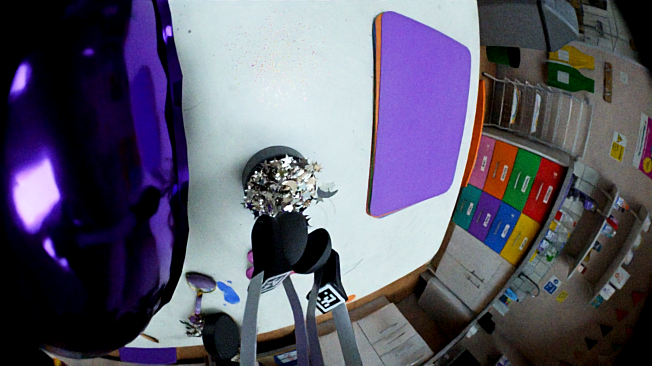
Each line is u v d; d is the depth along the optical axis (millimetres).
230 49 145
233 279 259
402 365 1141
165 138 69
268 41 157
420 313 2068
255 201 186
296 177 190
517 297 1339
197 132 165
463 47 247
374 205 303
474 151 424
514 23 578
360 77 214
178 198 88
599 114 447
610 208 396
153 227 64
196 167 178
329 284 116
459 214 1536
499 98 1324
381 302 1820
